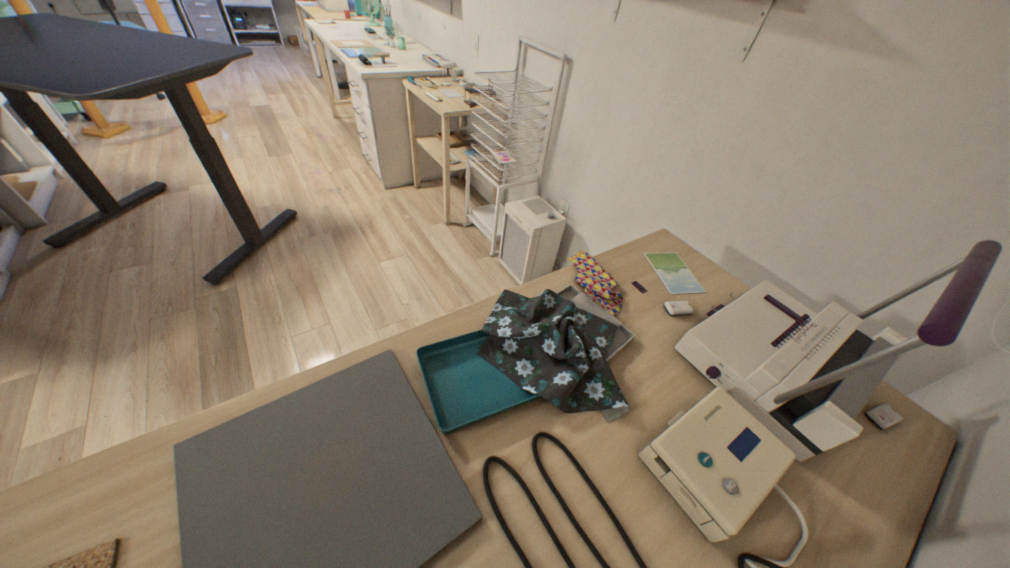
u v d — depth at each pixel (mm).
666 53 1210
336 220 2281
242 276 1846
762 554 456
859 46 826
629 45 1313
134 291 1695
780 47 950
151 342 1516
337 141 3084
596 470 508
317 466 458
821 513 501
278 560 386
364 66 2104
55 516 396
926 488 545
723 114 1125
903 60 777
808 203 1016
